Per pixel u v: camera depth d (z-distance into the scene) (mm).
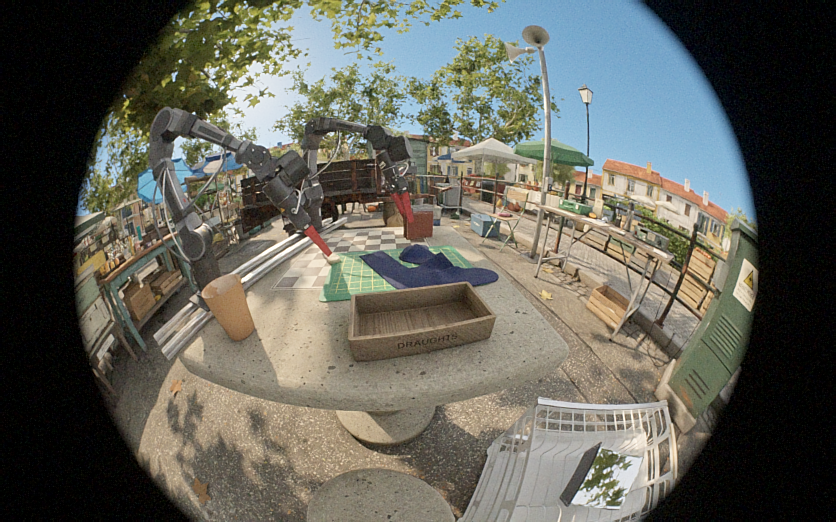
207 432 332
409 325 297
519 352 241
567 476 203
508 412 707
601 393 627
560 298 1540
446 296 338
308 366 216
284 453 451
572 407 322
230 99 1160
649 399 392
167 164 134
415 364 235
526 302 349
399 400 200
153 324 699
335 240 677
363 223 3921
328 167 2056
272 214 2931
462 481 430
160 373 394
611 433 244
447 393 207
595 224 1120
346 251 582
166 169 134
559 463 256
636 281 1472
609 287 1302
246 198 1912
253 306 313
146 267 1743
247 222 2146
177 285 1099
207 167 2895
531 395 768
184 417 299
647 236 771
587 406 307
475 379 213
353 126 522
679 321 661
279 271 455
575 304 1432
